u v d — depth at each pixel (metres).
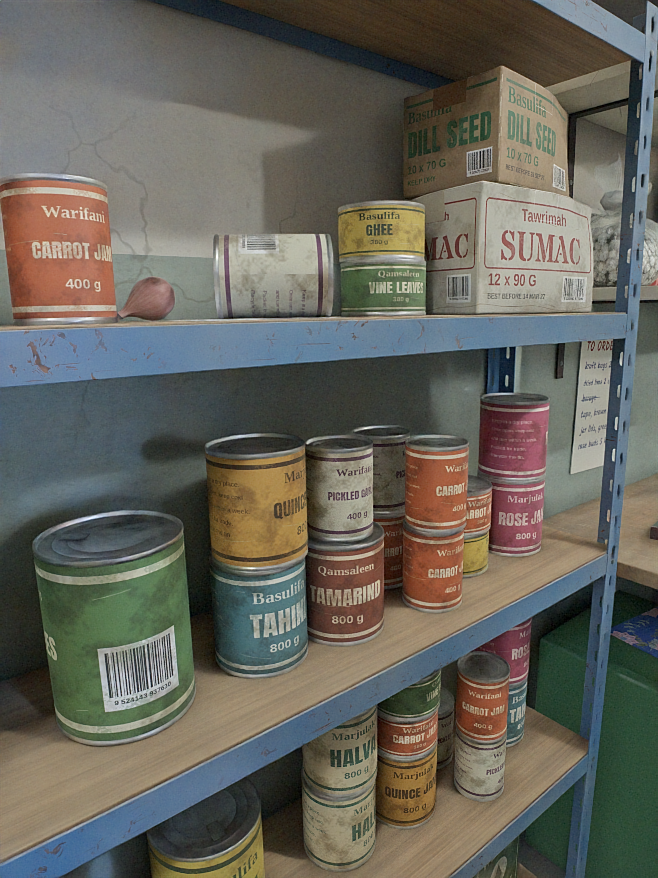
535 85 0.699
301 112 0.731
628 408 0.872
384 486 0.767
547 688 1.221
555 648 1.192
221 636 0.610
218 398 0.720
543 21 0.692
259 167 0.707
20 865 0.404
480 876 0.933
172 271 0.660
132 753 0.500
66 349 0.375
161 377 0.671
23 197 0.411
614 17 0.704
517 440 0.858
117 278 0.624
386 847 0.809
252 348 0.460
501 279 0.711
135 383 0.653
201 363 0.435
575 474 1.288
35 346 0.364
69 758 0.494
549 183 0.753
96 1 0.569
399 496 0.776
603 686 0.968
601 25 0.689
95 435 0.634
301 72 0.723
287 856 0.797
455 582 0.730
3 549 0.593
